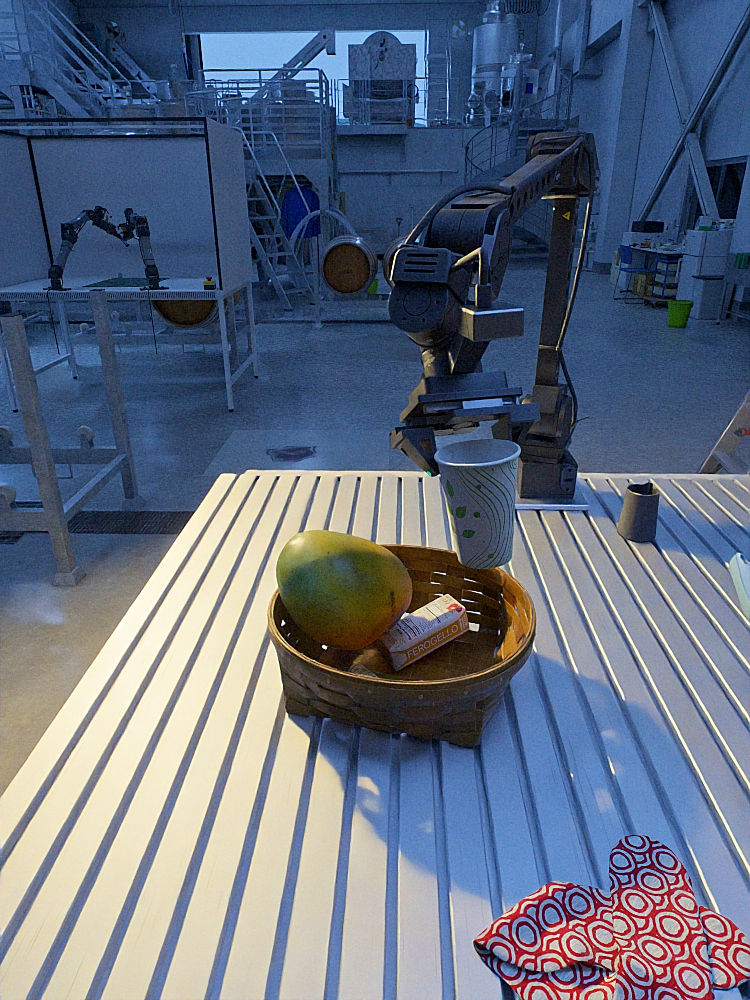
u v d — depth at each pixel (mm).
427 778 629
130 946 488
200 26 22248
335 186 11595
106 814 594
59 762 655
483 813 607
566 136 891
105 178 5170
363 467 3785
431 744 670
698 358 6381
